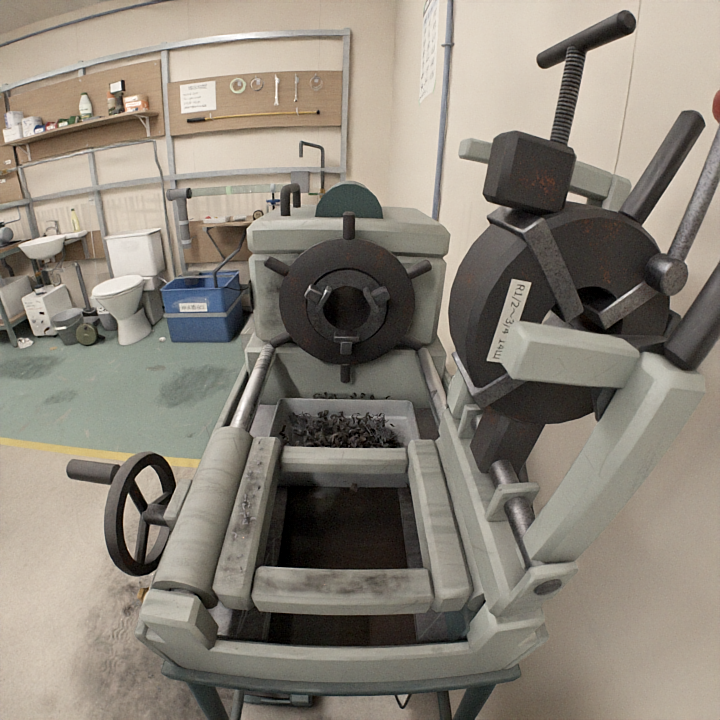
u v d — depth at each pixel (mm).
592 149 317
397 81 1771
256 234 479
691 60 170
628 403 130
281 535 376
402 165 1682
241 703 564
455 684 279
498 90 531
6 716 521
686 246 143
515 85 467
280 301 497
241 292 2714
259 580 241
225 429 369
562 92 188
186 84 1873
